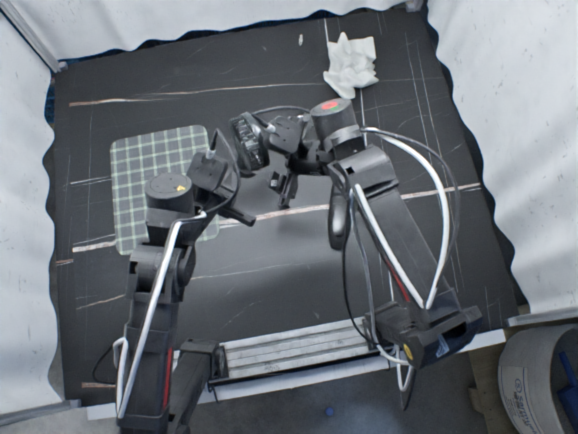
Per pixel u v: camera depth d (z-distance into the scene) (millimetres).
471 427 1629
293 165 715
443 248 516
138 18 1165
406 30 1248
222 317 1024
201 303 1034
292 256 1063
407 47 1230
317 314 1024
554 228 878
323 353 966
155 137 1157
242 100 1187
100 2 1057
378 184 583
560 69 757
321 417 1652
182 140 1153
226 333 1014
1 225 869
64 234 1087
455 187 508
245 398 1675
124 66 1226
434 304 531
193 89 1199
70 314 1029
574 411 1263
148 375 528
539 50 807
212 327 1018
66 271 1059
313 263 1058
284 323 1019
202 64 1222
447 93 1186
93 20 1126
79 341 1011
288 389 1683
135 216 1096
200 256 1066
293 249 1068
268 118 1170
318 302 1031
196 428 1645
